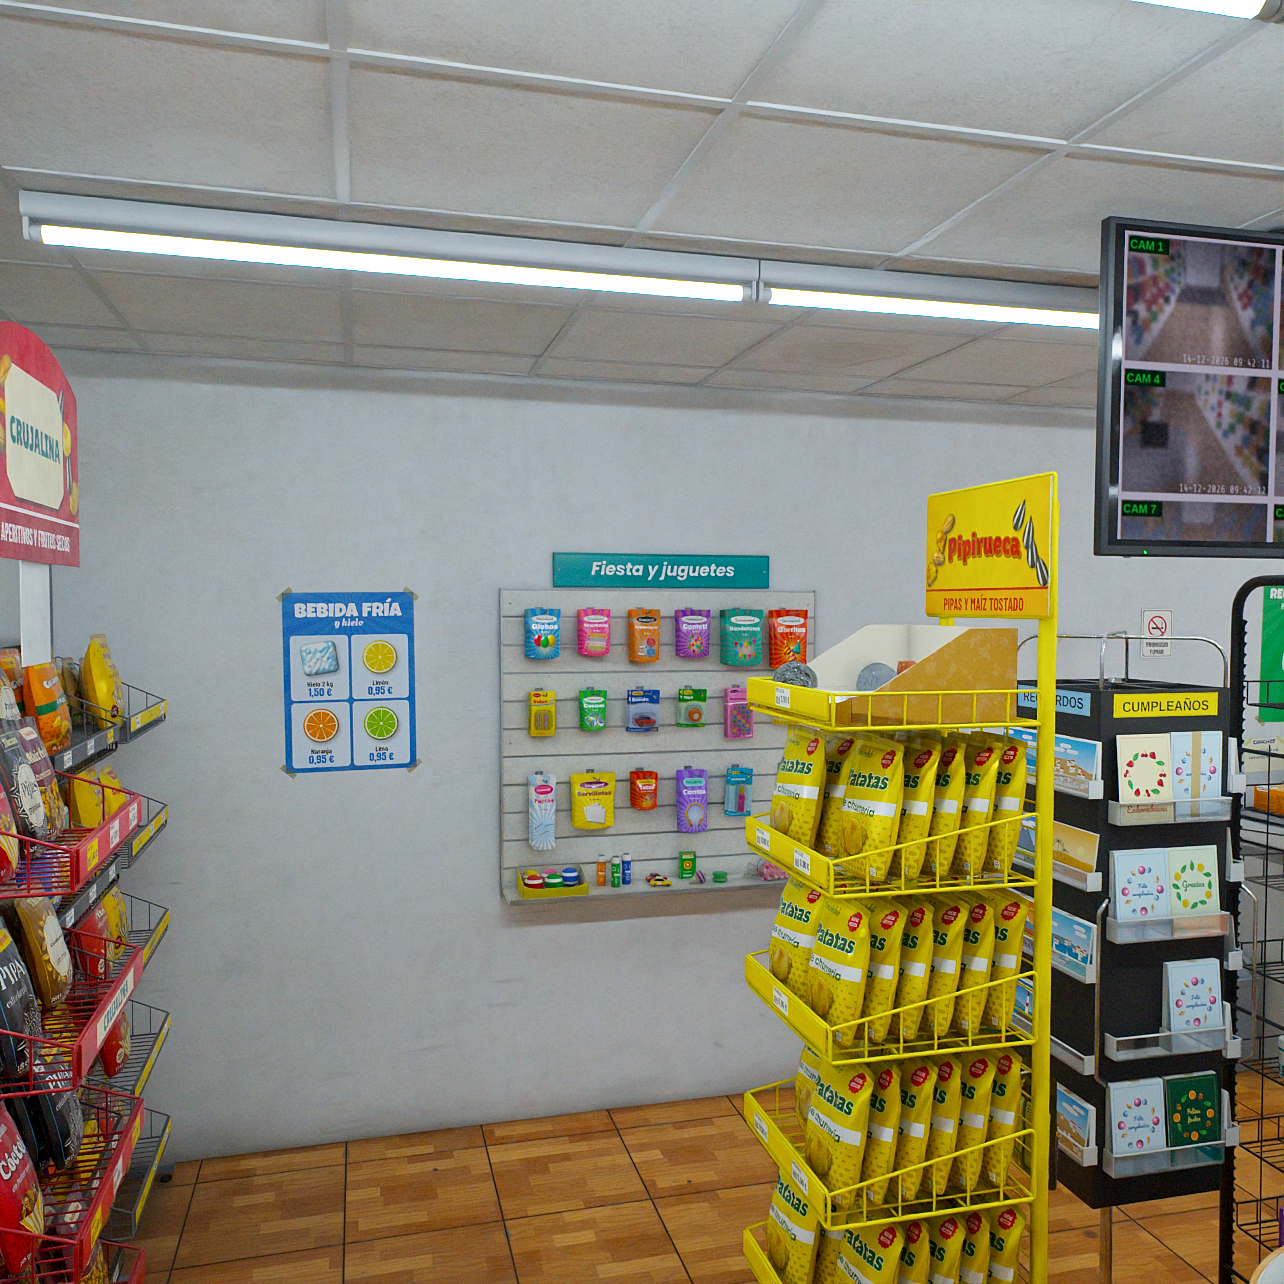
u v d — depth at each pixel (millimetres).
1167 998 2165
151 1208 3266
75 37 1525
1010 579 1641
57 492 1663
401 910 3680
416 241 2264
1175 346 2147
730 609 3825
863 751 1626
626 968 3892
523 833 3759
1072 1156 2161
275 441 3518
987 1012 1607
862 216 2198
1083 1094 2176
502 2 1426
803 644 3896
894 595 4105
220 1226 3172
